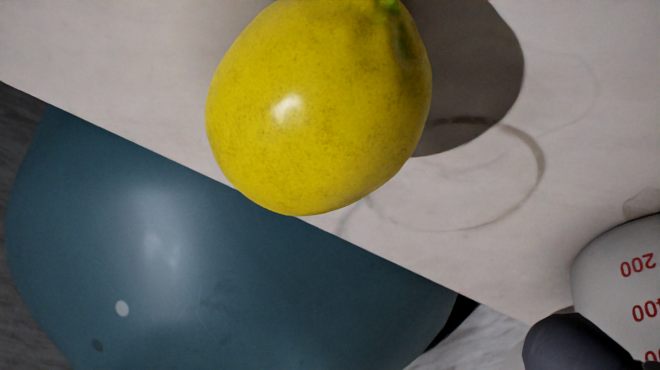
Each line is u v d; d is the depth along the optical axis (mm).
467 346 651
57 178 452
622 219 343
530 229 352
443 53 263
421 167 316
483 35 256
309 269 439
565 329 99
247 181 226
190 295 432
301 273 438
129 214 431
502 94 279
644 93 276
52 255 465
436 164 314
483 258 375
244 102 211
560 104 282
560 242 360
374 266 459
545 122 291
